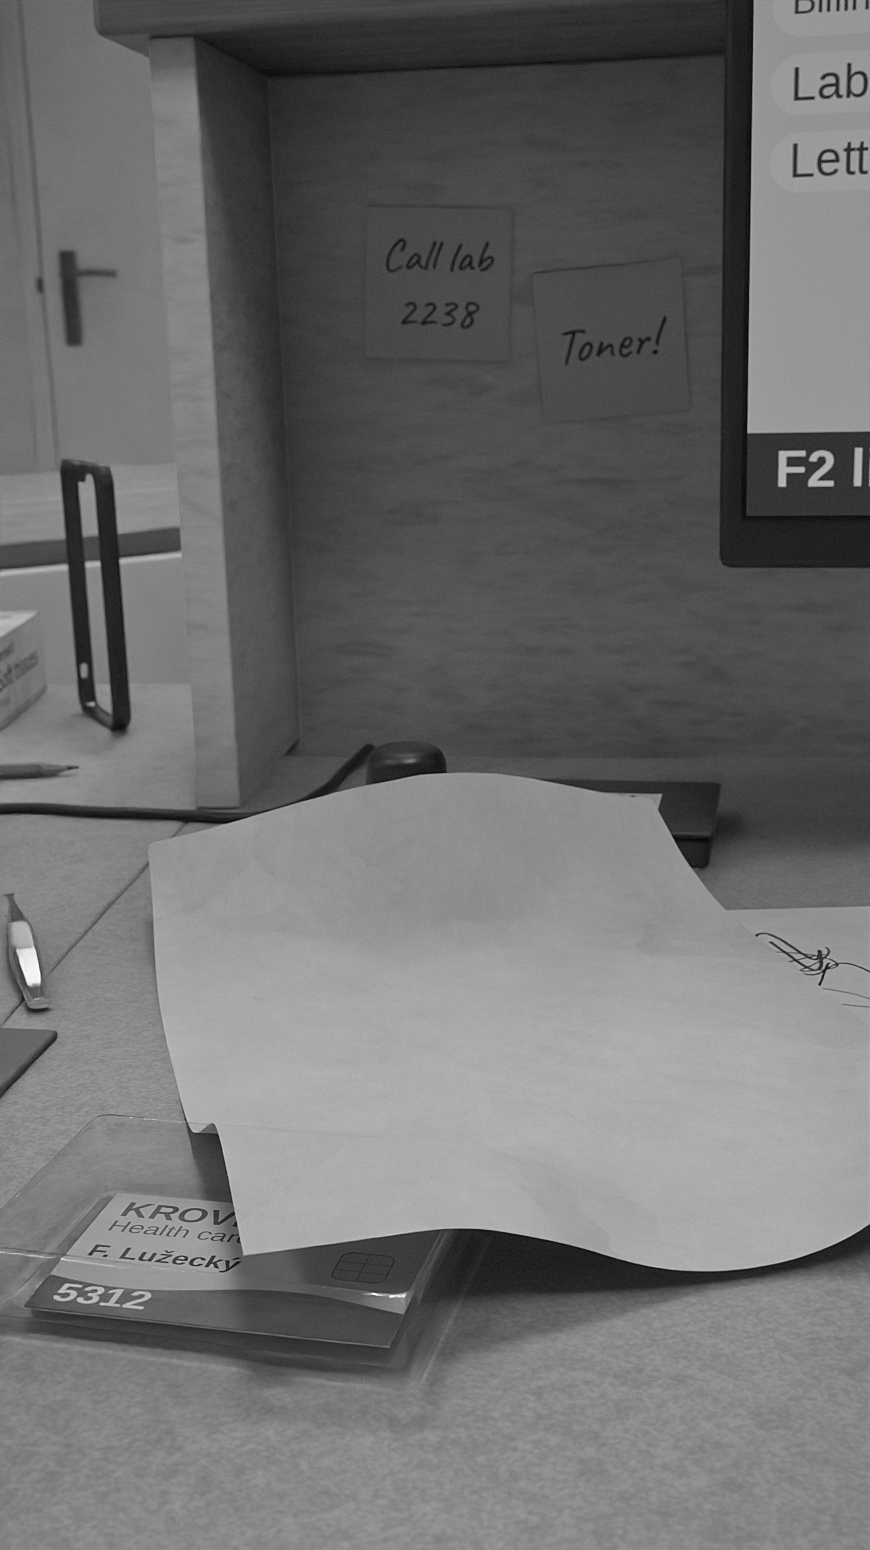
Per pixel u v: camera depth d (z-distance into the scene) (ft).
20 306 13.136
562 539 2.966
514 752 3.070
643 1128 1.602
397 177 2.853
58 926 2.187
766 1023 1.818
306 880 2.084
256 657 2.774
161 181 2.453
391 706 3.078
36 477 6.631
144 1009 1.918
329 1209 1.323
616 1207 1.426
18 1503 1.125
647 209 2.816
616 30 2.475
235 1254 1.382
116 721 3.182
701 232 2.814
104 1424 1.202
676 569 2.955
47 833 2.583
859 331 2.054
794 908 2.162
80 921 2.203
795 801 2.627
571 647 3.011
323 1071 1.743
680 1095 1.666
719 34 2.543
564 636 3.008
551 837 2.149
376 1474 1.142
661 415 2.894
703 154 2.785
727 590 2.953
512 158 2.823
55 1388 1.244
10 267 13.072
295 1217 1.314
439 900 2.070
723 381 2.111
